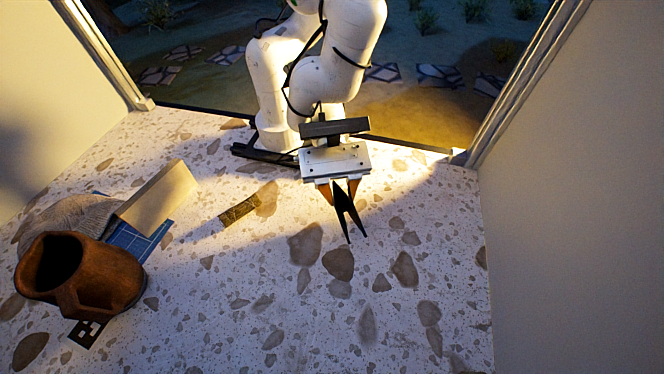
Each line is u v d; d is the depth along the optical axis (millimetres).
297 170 673
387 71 2566
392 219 575
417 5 3686
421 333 428
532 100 451
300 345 422
